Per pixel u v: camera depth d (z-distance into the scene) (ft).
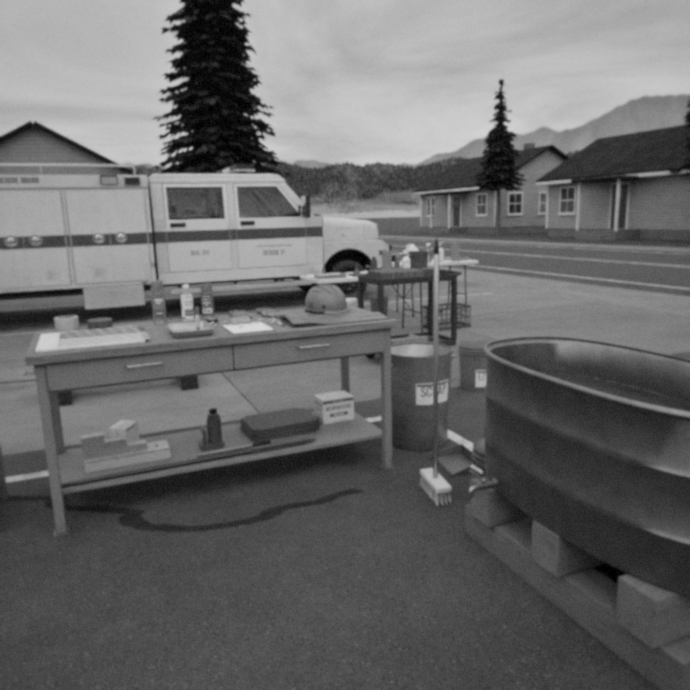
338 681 6.256
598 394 6.224
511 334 23.687
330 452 12.328
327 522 9.512
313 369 19.065
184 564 8.456
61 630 7.152
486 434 8.512
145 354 9.309
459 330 24.768
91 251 27.584
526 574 7.805
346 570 8.211
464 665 6.432
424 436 12.177
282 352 10.163
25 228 26.407
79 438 13.506
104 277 27.992
